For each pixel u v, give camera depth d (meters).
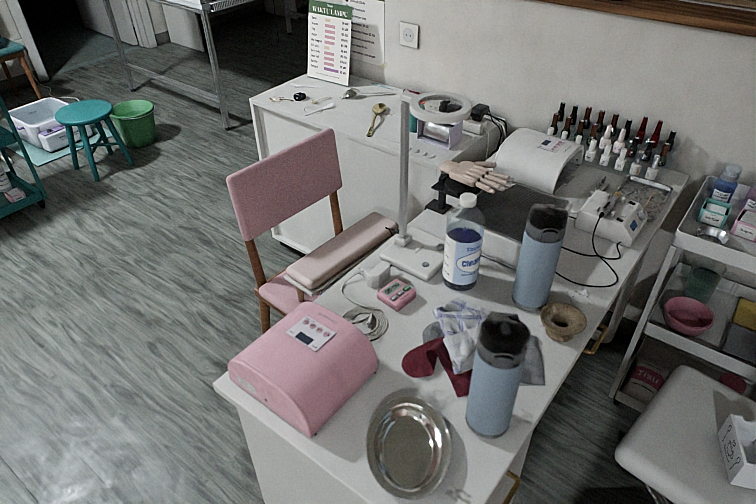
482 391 0.903
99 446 1.823
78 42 5.052
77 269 2.533
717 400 1.349
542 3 1.709
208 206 2.928
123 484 1.719
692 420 1.306
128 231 2.759
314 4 2.166
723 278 1.773
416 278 1.320
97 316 2.295
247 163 3.282
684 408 1.332
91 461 1.781
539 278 1.157
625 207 1.438
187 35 4.840
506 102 1.961
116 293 2.404
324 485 1.043
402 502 0.893
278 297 1.708
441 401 1.045
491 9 1.820
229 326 2.243
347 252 1.645
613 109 1.741
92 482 1.725
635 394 1.837
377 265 1.298
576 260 1.367
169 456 1.792
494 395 0.895
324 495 1.073
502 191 1.458
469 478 0.924
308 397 0.961
